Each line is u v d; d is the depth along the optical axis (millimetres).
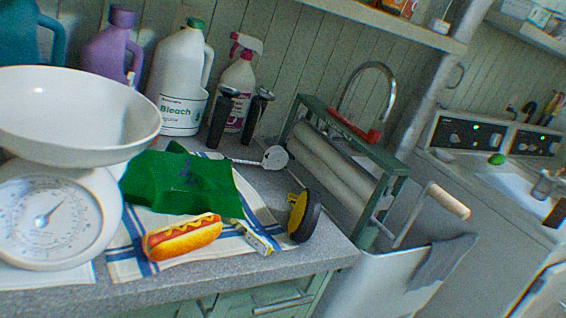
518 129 2141
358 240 985
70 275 585
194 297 683
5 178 555
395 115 1754
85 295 567
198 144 1076
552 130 2464
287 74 1335
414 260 1145
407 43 1555
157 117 632
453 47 1319
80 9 925
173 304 727
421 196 872
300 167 1233
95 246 589
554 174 2111
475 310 1546
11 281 543
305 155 1147
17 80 603
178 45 967
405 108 1765
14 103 595
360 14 1046
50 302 538
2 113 567
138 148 552
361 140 993
